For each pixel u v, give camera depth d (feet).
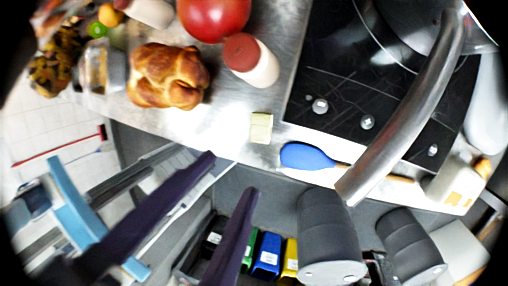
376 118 0.464
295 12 0.556
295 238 5.197
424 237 2.229
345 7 0.353
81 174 4.244
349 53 0.414
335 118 0.511
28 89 1.632
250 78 0.493
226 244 0.246
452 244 2.344
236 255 0.233
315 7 0.383
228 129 0.881
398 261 2.372
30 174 2.009
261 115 0.753
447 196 0.425
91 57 0.797
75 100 1.428
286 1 0.543
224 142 0.923
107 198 1.549
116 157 6.116
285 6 0.555
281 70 0.683
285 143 0.819
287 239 5.242
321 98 0.500
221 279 0.186
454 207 0.420
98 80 0.934
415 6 0.179
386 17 0.304
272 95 0.741
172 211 3.137
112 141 5.725
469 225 2.633
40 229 2.097
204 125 0.916
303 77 0.490
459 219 2.816
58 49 0.659
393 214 3.476
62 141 3.266
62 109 3.055
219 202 5.465
